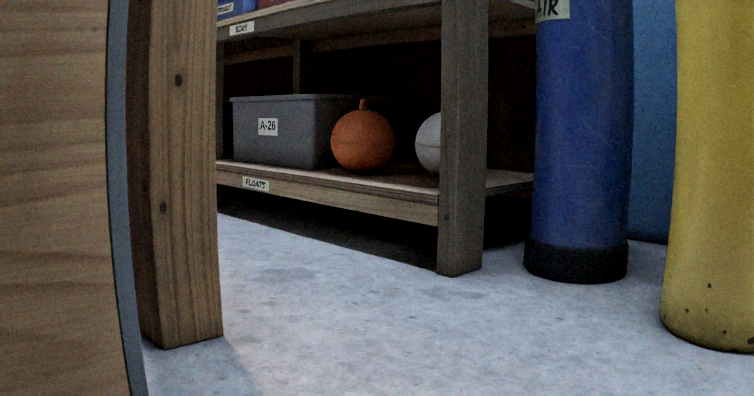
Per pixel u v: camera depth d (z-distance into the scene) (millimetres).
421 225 1426
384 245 1212
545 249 961
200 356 634
